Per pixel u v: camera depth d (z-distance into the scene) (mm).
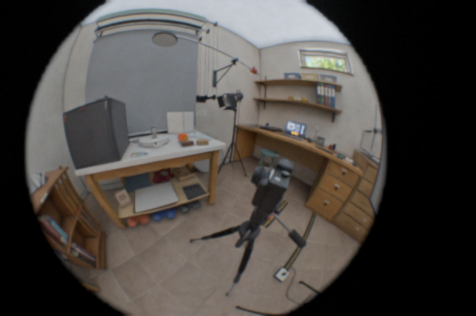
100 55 364
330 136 800
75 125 250
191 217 889
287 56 961
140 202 752
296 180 1357
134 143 778
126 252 419
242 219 859
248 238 256
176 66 863
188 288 275
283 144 1574
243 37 1085
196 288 280
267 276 295
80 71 333
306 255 307
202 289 274
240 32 954
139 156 538
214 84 1293
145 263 394
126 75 655
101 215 640
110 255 320
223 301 172
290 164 179
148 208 711
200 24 756
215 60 1144
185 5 373
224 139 1756
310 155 1134
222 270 418
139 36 487
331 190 530
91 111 294
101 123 351
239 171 1699
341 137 623
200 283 320
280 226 700
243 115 1780
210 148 735
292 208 867
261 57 1417
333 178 523
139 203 739
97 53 325
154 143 670
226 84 1385
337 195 446
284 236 586
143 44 568
